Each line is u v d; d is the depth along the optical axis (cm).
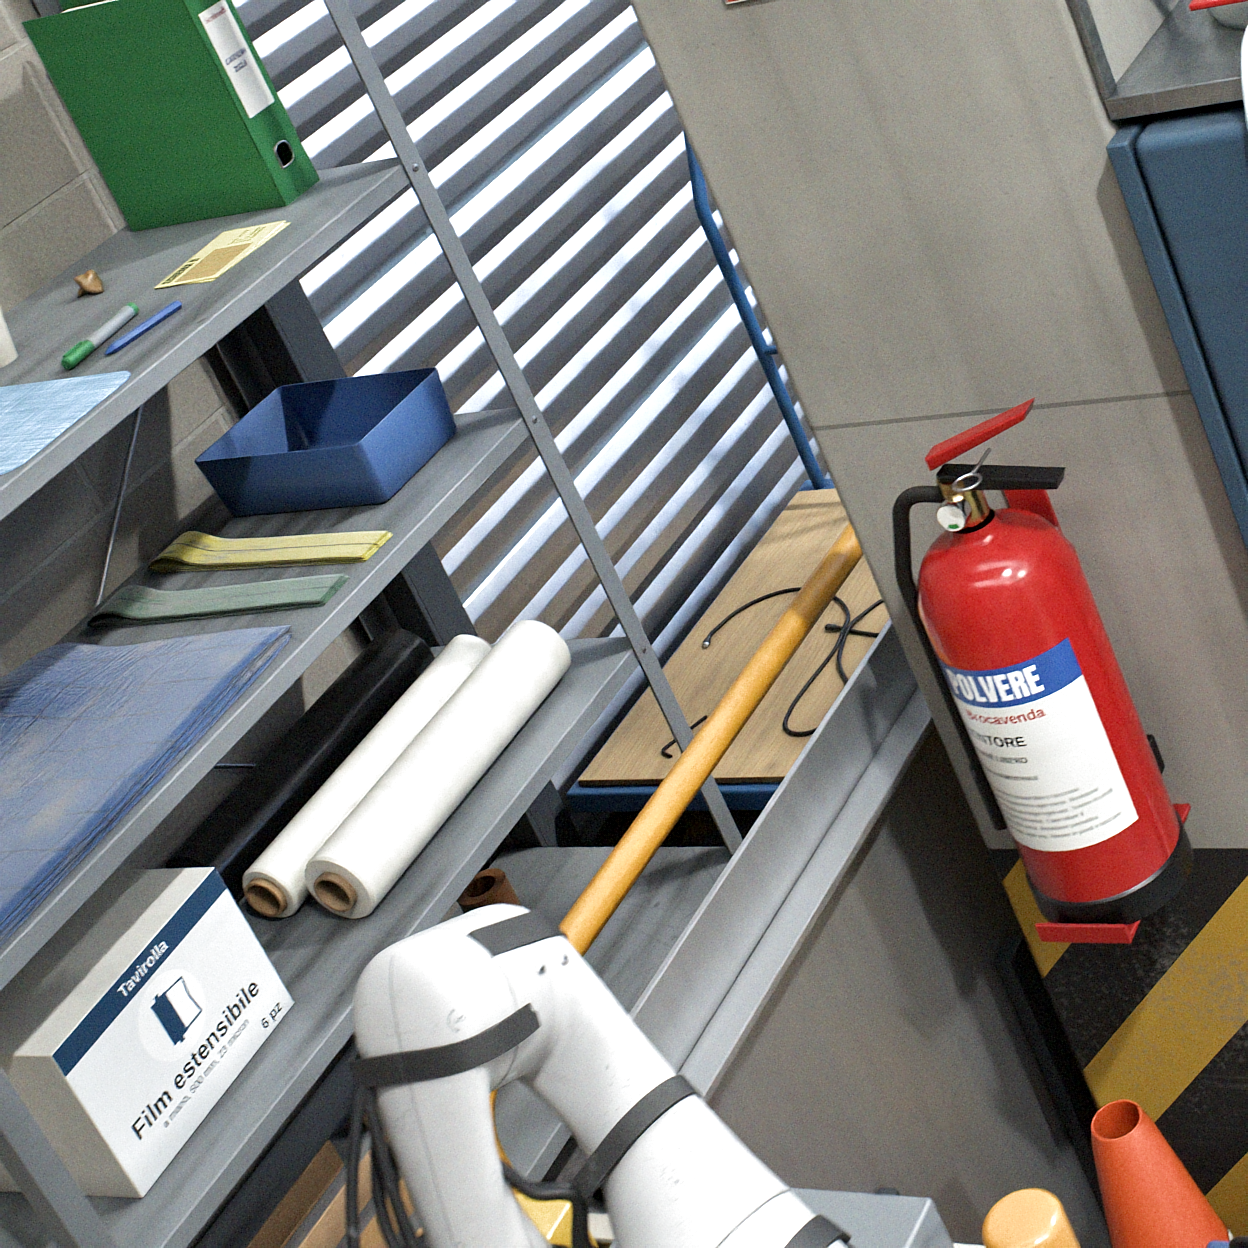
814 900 222.1
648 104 439.9
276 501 328.6
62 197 330.1
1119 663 222.0
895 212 205.7
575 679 345.6
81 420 267.9
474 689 331.5
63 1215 252.5
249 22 355.8
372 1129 125.2
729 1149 123.8
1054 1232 154.8
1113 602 218.6
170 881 288.1
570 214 414.8
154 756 273.6
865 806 232.8
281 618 300.5
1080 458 211.7
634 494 419.6
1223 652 216.9
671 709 354.2
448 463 327.0
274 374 352.1
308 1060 285.1
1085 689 207.0
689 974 209.7
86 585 325.8
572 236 416.3
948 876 250.1
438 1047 123.6
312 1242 311.4
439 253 384.4
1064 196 198.7
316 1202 323.9
